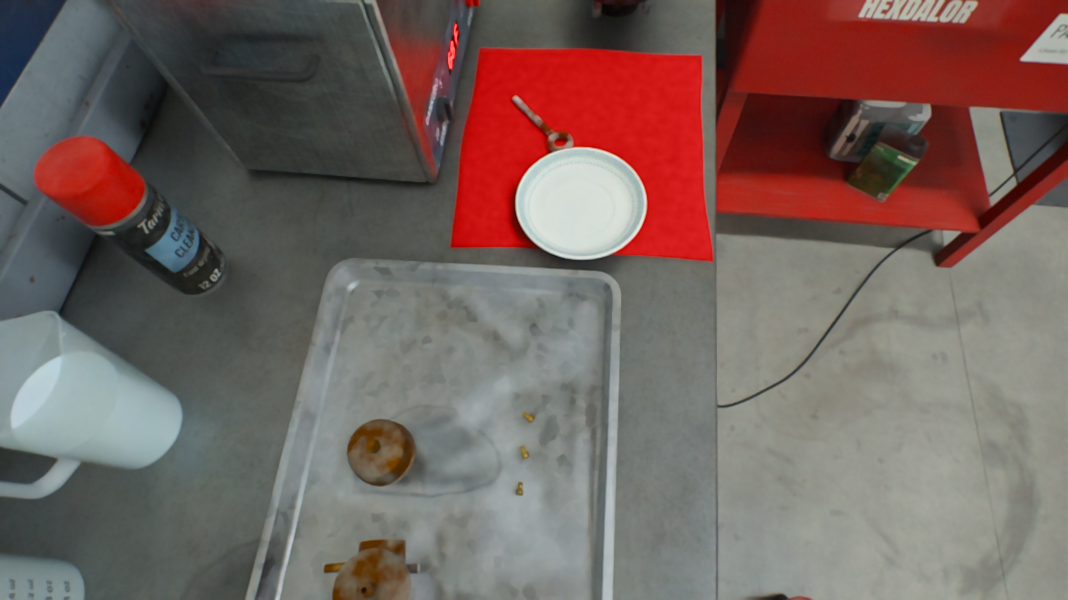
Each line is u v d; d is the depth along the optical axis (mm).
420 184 731
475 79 795
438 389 621
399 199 722
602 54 807
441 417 609
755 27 998
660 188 716
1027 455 1446
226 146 693
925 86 1069
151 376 639
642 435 599
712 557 551
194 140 769
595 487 576
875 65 1040
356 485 584
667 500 573
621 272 674
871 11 946
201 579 557
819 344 1568
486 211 710
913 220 1496
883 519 1396
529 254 687
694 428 600
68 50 684
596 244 677
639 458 590
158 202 572
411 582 547
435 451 595
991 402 1500
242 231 710
